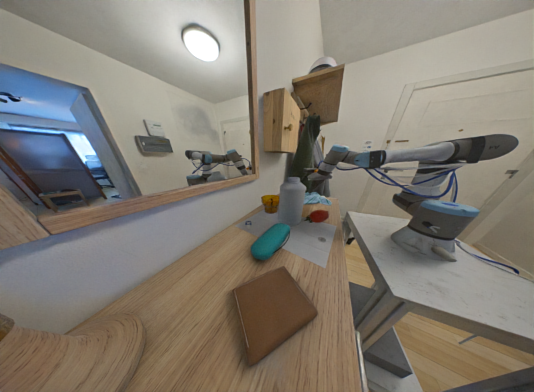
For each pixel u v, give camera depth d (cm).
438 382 52.1
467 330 22.7
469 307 23.3
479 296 25.1
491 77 94.3
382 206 159.9
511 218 112.1
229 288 22.1
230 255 29.6
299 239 35.3
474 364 56.6
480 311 22.7
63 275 16.3
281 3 44.3
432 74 105.7
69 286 17.0
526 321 21.3
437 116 112.9
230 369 13.6
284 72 56.8
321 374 13.3
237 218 48.6
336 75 59.5
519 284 27.5
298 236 36.7
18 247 13.5
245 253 30.2
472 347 61.7
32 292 14.7
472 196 121.3
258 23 36.8
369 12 81.4
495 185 112.4
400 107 120.2
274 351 14.9
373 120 133.3
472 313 22.4
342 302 20.0
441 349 61.1
